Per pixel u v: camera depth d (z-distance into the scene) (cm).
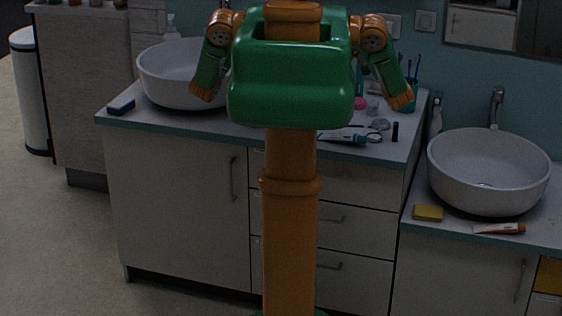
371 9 234.8
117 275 265.5
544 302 213.4
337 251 225.2
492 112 225.1
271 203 171.9
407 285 224.2
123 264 254.7
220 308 252.0
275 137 163.5
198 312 249.7
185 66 243.7
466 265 214.2
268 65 148.1
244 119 153.3
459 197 206.2
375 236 217.8
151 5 256.2
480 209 205.3
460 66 236.6
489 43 228.2
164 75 238.6
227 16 166.5
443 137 228.2
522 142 227.2
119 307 250.0
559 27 218.5
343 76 149.8
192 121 217.0
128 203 238.5
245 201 224.4
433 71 240.3
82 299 252.7
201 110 218.7
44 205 304.9
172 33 249.8
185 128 213.2
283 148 164.8
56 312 245.8
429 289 222.7
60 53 282.4
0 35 501.2
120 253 252.2
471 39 229.3
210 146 217.1
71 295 254.2
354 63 246.8
